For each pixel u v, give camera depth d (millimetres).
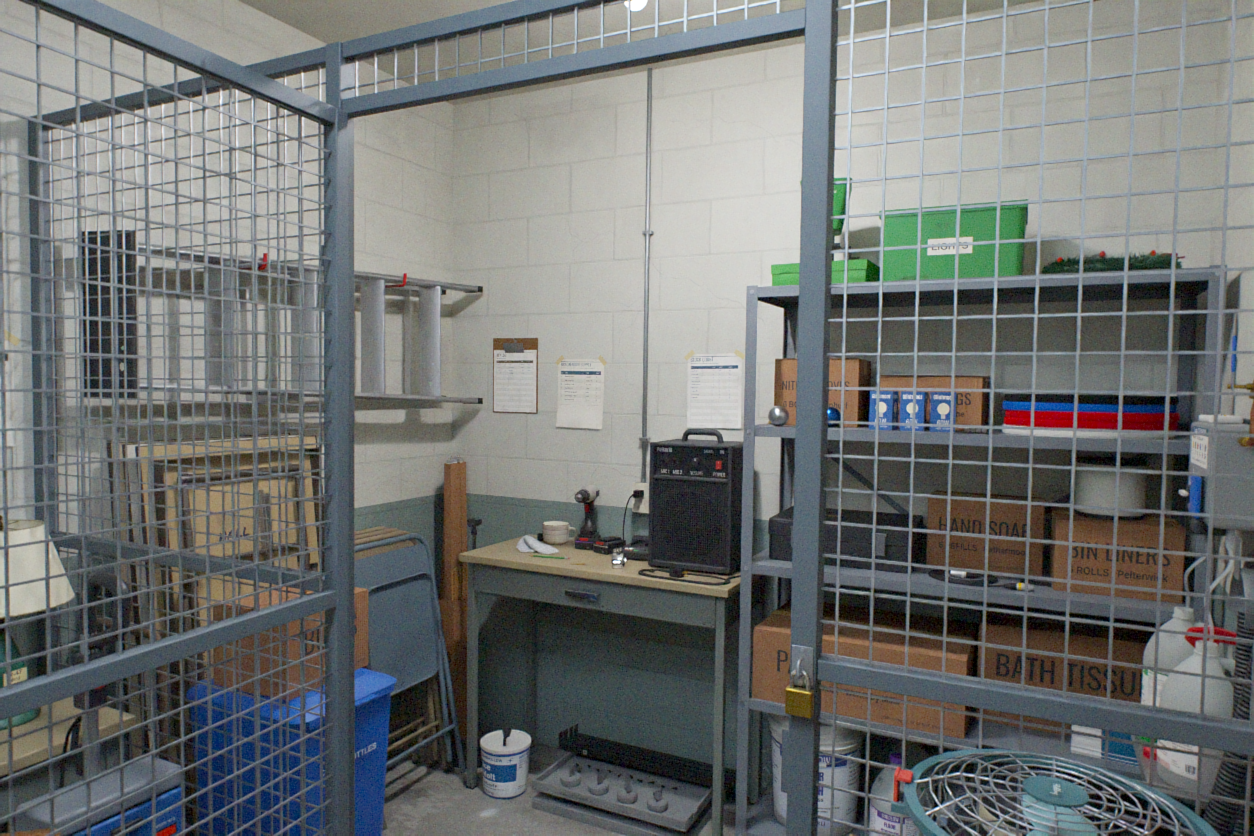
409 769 3244
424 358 3251
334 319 1555
